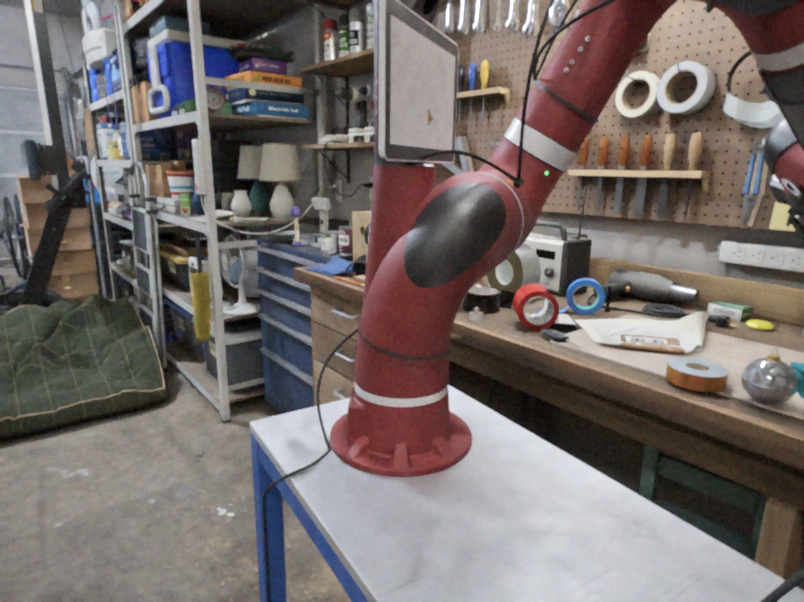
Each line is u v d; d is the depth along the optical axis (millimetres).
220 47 2810
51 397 2585
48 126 3045
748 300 1283
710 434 796
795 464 715
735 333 1153
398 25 560
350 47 2227
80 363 2953
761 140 1218
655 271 1451
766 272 1286
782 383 756
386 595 495
